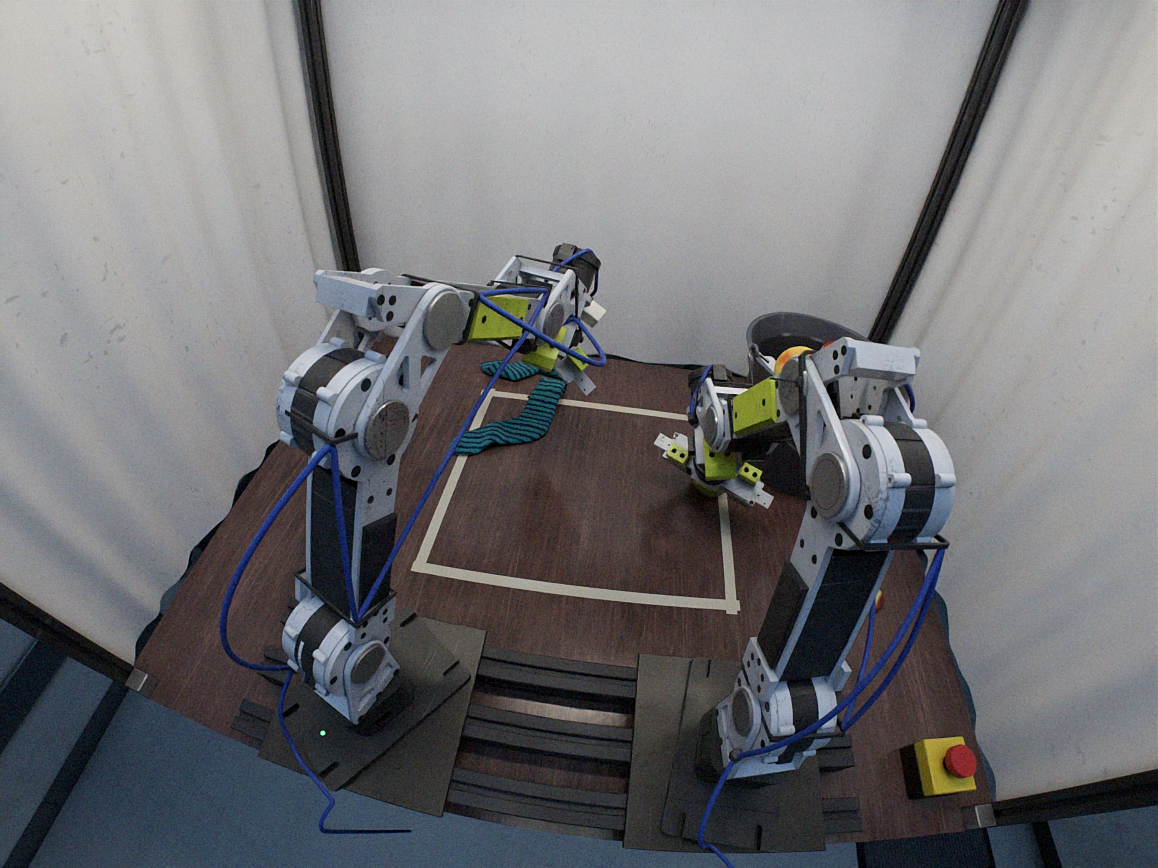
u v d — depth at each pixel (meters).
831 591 0.285
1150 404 0.308
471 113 0.732
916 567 0.663
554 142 0.757
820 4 0.514
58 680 0.840
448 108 0.728
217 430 0.668
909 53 0.529
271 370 0.785
